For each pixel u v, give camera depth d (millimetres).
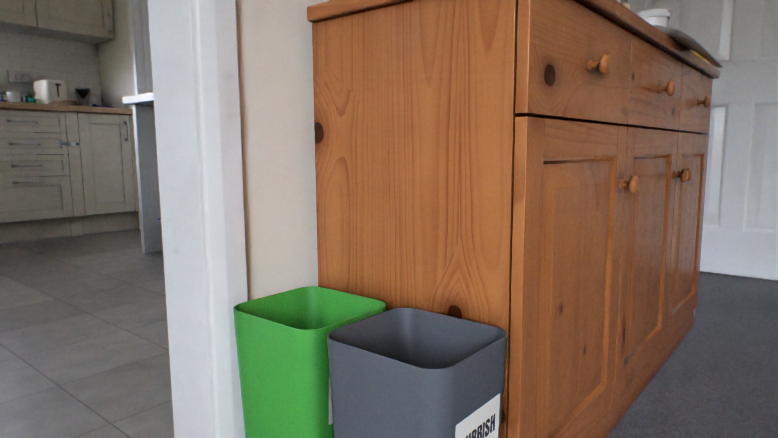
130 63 3956
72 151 3667
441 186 784
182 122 811
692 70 1438
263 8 865
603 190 948
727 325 1807
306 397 721
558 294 822
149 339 1703
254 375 785
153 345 1650
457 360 756
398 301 859
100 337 1723
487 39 713
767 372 1426
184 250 846
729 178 2454
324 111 922
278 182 916
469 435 629
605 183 954
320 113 929
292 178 939
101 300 2153
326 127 923
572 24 781
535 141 714
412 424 598
